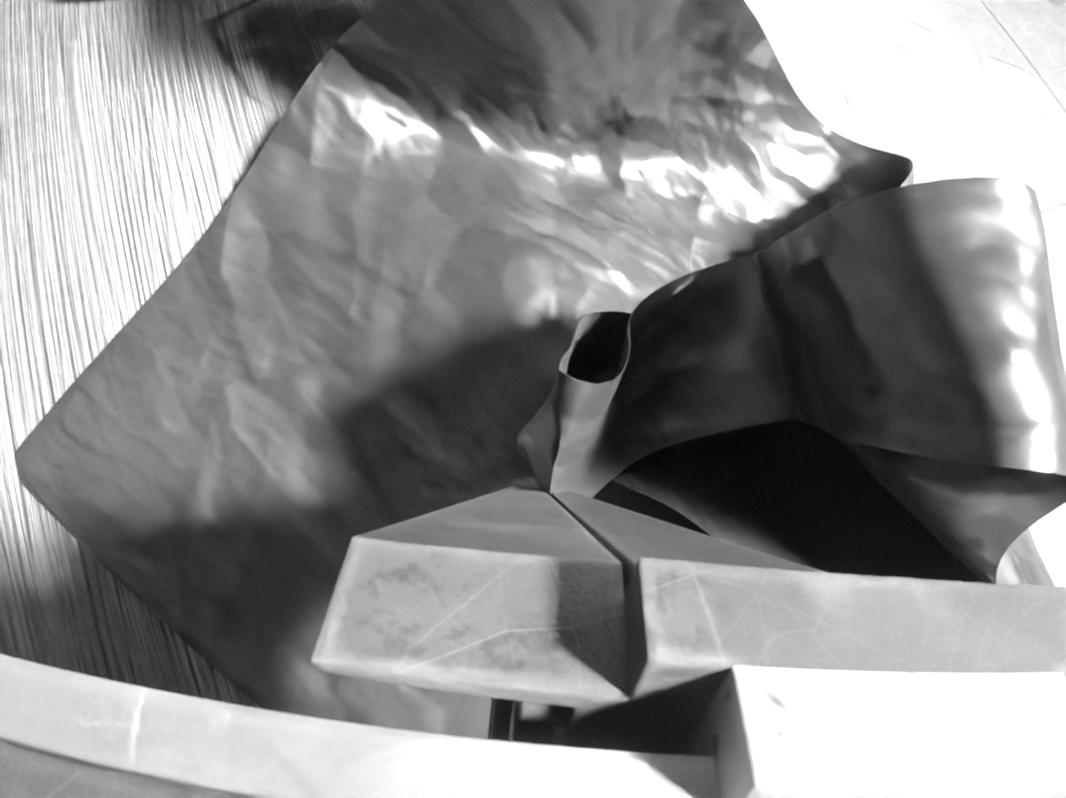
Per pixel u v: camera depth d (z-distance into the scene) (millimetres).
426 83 199
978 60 1495
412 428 186
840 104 1389
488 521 61
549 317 184
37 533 181
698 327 150
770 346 145
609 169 226
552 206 212
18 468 184
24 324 199
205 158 223
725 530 154
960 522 121
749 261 145
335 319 197
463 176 210
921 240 87
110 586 179
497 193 210
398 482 185
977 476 113
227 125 228
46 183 215
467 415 181
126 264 209
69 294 204
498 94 199
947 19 1531
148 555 180
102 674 171
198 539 183
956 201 85
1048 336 81
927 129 1396
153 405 193
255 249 207
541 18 164
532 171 219
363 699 174
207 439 192
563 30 168
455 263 189
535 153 219
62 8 241
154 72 233
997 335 81
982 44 1518
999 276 82
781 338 141
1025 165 1400
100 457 187
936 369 87
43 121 223
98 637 174
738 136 228
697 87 207
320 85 199
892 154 217
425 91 202
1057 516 1142
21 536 180
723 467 173
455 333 185
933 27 1513
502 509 76
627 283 198
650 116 213
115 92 229
